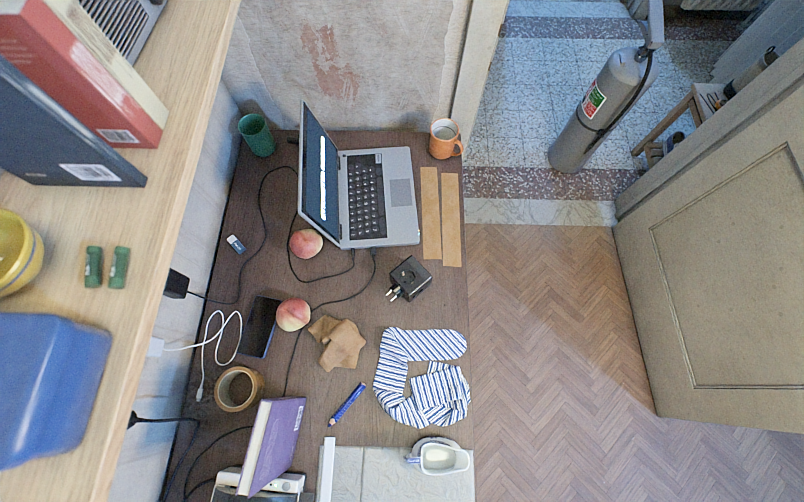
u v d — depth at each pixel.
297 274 0.940
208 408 0.826
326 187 0.908
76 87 0.371
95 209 0.435
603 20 2.315
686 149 1.381
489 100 2.087
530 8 2.359
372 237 0.955
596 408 1.500
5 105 0.316
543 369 1.556
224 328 0.891
